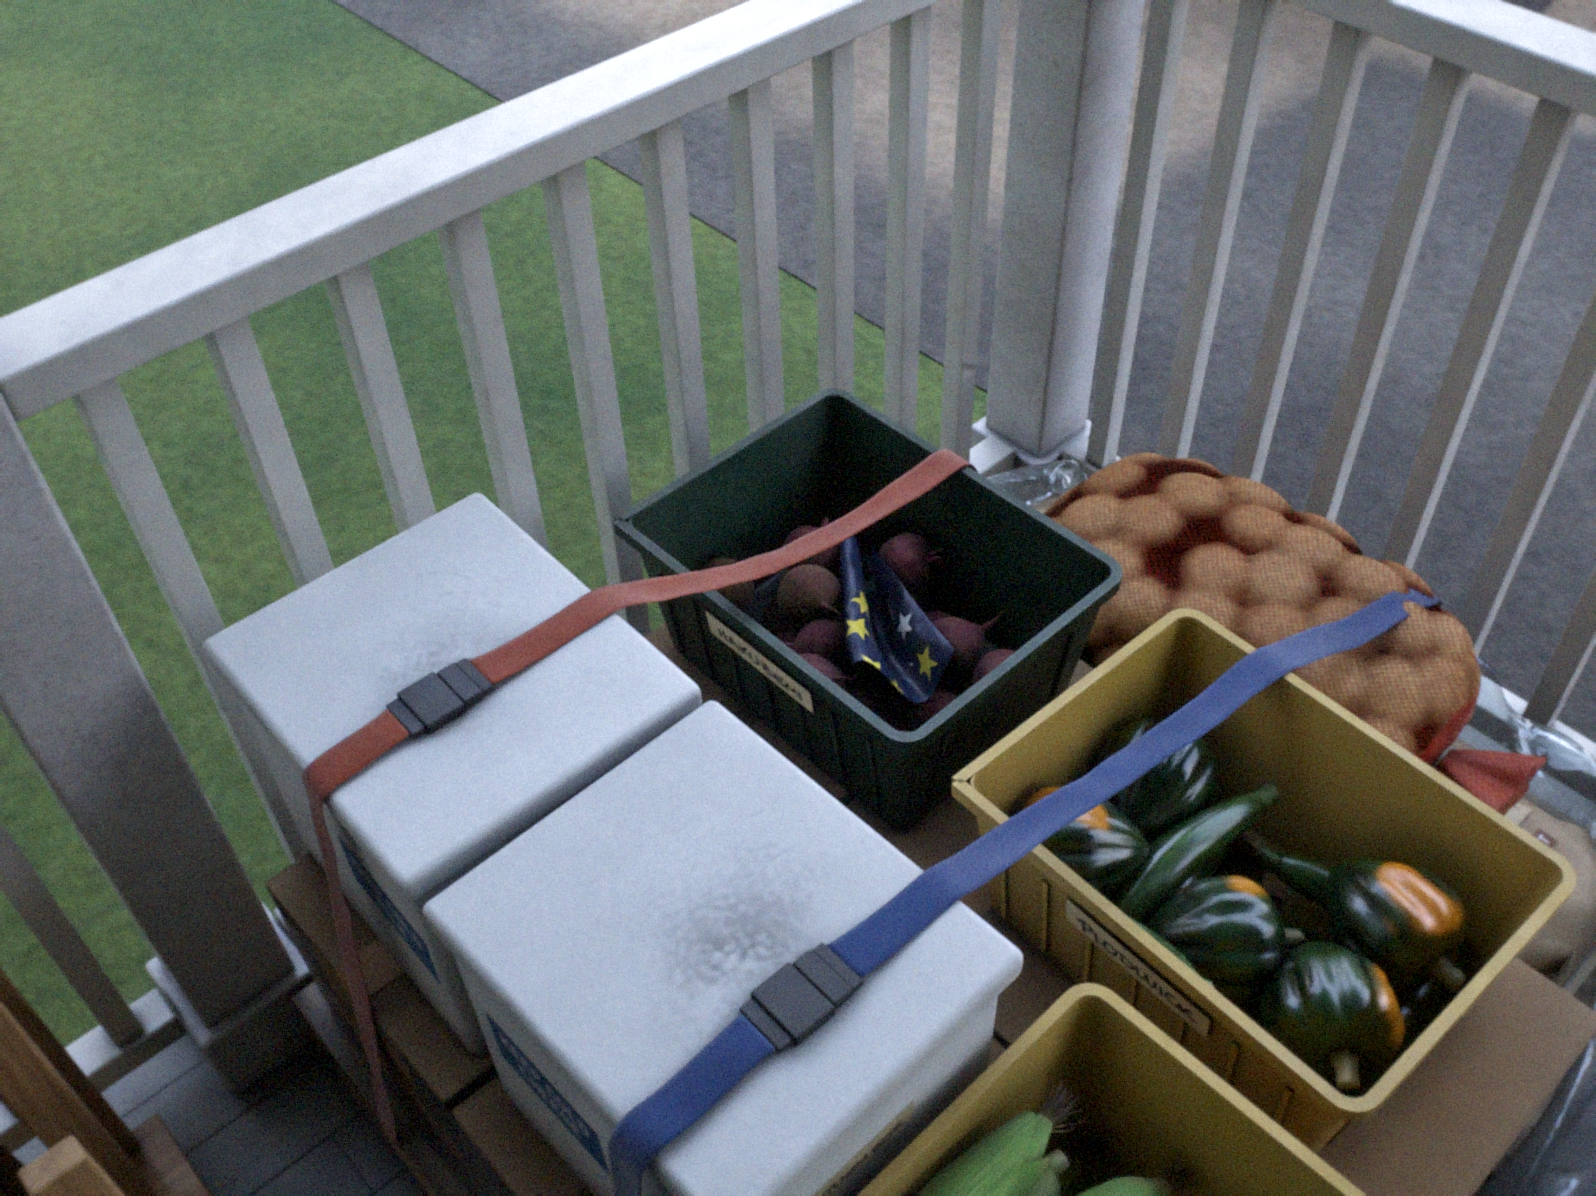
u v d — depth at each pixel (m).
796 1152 0.953
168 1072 1.694
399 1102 1.537
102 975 1.503
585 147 1.343
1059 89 1.818
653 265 1.553
